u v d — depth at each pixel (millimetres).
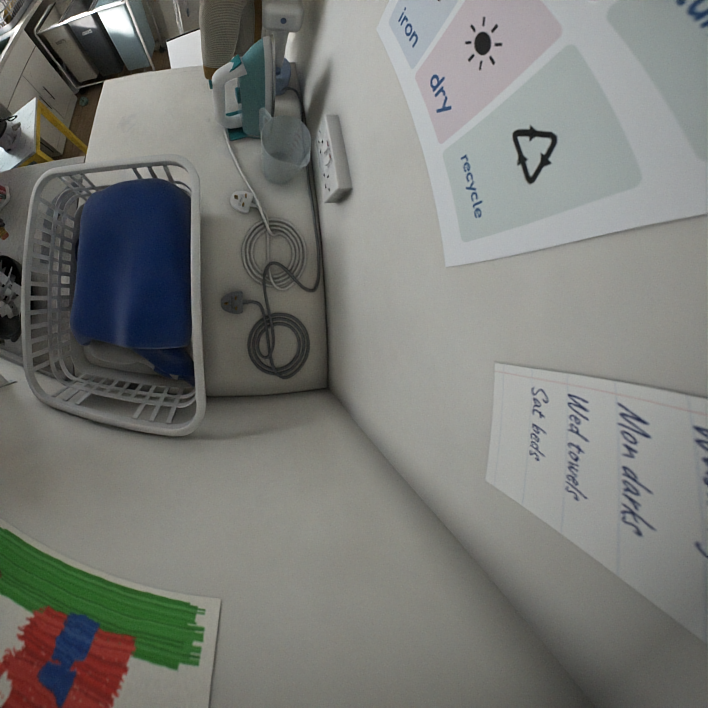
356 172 397
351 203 425
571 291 61
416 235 239
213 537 134
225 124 658
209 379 527
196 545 122
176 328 424
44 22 1170
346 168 427
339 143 440
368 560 86
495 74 112
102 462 227
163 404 403
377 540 104
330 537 123
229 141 690
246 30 615
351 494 178
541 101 78
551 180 78
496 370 107
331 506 167
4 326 501
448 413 147
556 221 75
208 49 600
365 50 313
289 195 648
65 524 104
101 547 94
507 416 83
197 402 346
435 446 148
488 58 114
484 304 135
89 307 418
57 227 625
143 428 326
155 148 687
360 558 90
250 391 519
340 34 391
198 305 392
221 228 626
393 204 287
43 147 1541
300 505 177
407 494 148
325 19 450
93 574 66
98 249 454
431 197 212
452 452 123
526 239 99
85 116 1788
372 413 295
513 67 94
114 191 465
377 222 331
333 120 453
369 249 357
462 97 152
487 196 137
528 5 66
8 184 665
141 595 61
